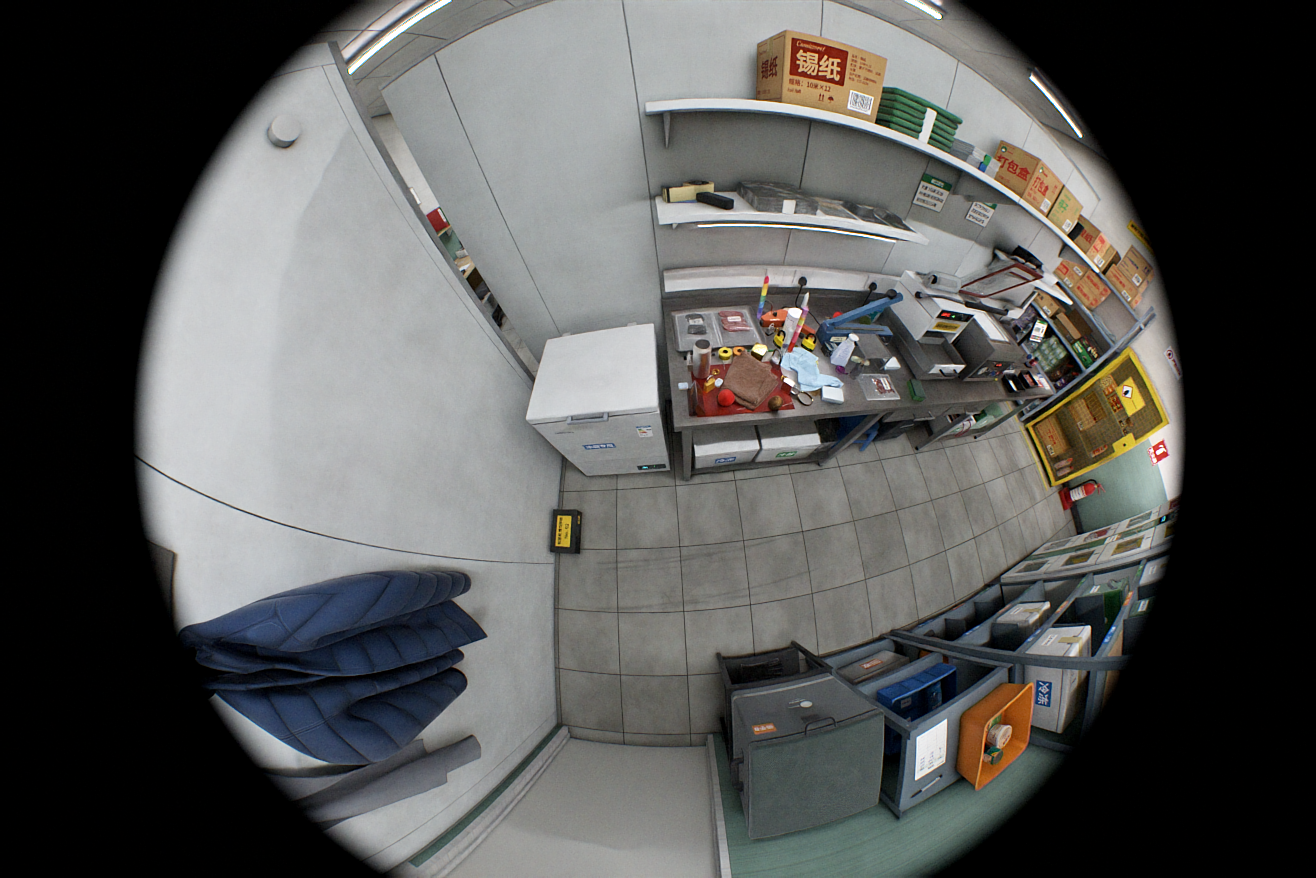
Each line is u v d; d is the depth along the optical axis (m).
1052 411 1.067
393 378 0.589
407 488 0.619
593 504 1.699
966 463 1.444
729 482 1.678
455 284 0.837
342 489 0.402
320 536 0.318
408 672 0.343
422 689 0.358
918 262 0.885
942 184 0.513
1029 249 0.529
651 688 1.120
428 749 0.322
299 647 0.131
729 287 1.124
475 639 0.555
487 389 1.084
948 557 1.169
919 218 0.688
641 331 1.231
